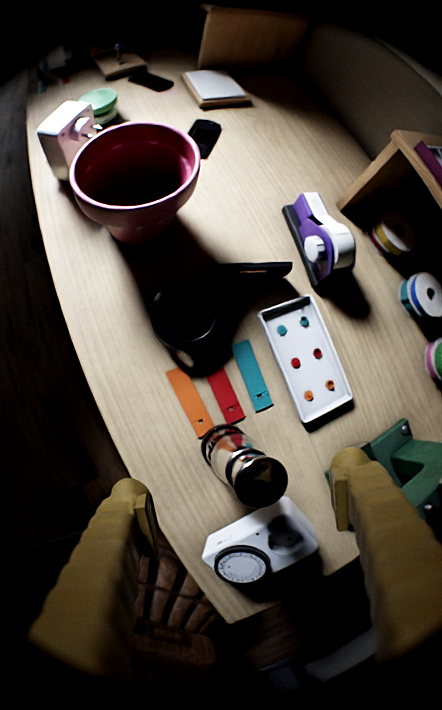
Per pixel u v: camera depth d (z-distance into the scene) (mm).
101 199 362
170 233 413
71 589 69
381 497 118
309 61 454
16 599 875
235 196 437
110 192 375
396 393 441
